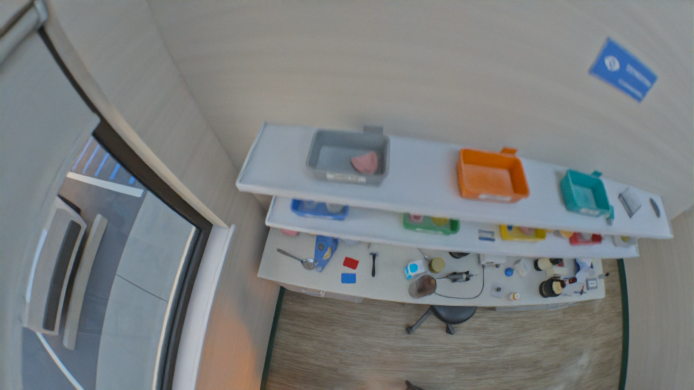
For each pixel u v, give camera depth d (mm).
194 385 654
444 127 626
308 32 451
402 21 401
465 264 1136
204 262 912
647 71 244
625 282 1507
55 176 270
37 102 193
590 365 1238
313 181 618
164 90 523
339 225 835
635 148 444
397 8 380
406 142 676
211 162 812
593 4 222
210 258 922
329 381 1487
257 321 1345
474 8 341
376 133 613
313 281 1121
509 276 1086
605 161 546
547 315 1597
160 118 533
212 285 866
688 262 630
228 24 437
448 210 557
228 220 976
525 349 1480
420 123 631
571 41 313
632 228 500
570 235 704
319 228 831
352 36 449
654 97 279
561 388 1209
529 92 459
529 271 1087
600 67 320
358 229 827
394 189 602
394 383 1466
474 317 1677
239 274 1105
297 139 689
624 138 439
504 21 342
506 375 1394
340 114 653
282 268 1152
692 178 353
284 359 1568
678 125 271
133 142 495
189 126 661
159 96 510
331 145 662
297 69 540
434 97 548
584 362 1276
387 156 578
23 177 185
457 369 1480
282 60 520
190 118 658
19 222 175
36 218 221
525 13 311
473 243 787
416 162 642
